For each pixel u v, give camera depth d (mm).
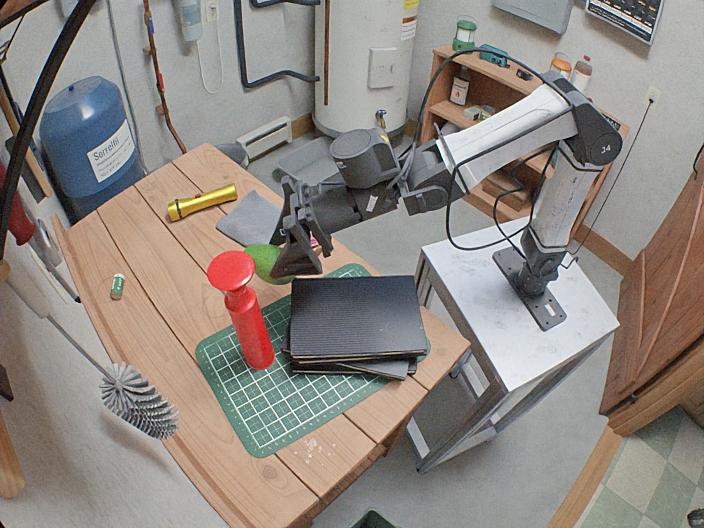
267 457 553
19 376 168
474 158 454
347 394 626
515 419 1149
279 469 543
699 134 1197
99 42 1182
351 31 1690
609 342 1675
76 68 1170
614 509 1153
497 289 765
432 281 822
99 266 756
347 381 641
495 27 1697
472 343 724
